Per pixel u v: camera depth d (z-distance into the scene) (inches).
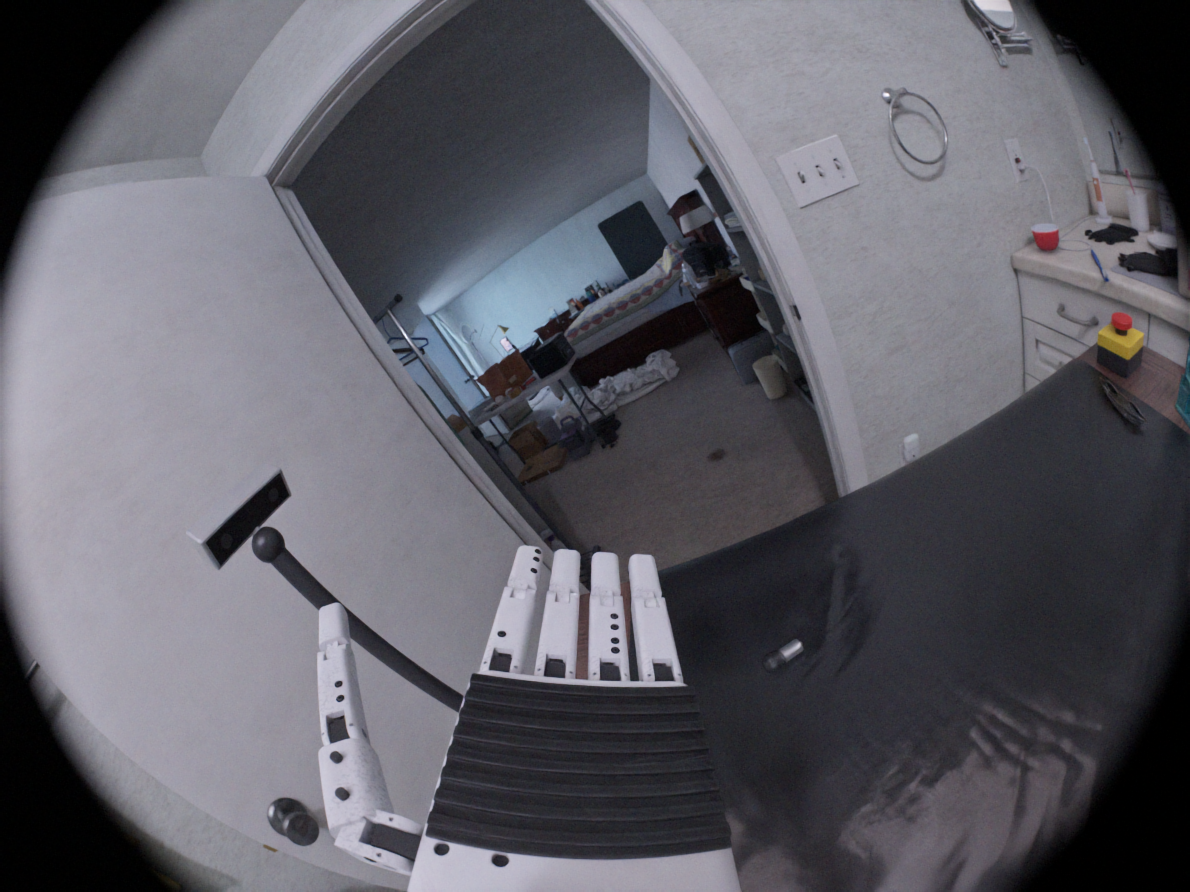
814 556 15.71
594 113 92.43
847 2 11.99
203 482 14.44
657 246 250.67
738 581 17.26
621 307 161.83
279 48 15.43
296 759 11.71
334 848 9.45
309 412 24.08
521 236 224.87
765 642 13.80
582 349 175.06
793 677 11.76
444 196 95.62
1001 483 11.08
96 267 7.53
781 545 17.30
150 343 12.18
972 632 8.16
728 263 114.60
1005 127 13.07
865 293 25.43
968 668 7.36
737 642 14.60
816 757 8.63
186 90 11.03
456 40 34.60
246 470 17.63
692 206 133.58
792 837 6.60
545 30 41.81
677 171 139.48
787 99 18.72
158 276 12.71
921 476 14.52
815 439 68.60
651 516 79.64
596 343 172.87
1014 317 22.37
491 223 156.02
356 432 27.96
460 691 25.09
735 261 93.56
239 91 17.29
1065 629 5.15
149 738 5.07
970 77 11.83
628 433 120.81
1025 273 18.76
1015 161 14.40
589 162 144.68
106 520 7.74
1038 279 17.29
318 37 15.80
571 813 2.41
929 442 30.96
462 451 42.75
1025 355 23.36
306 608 17.87
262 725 11.28
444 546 31.87
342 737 3.09
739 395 100.70
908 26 11.36
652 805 2.56
